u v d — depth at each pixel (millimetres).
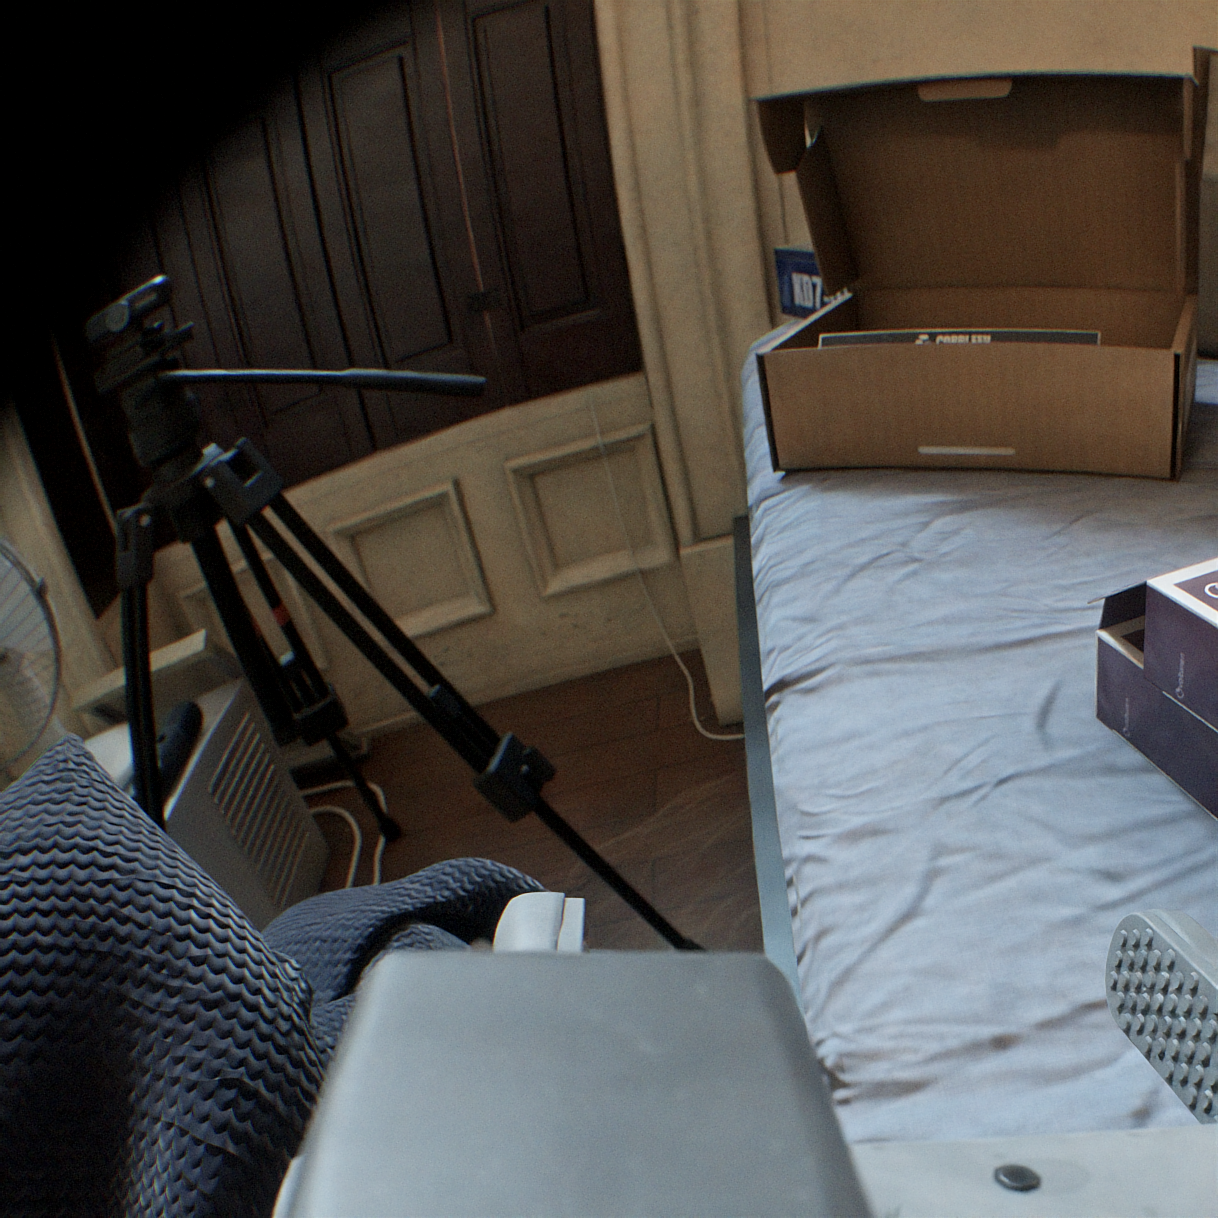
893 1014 267
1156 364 428
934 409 465
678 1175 50
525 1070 55
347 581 654
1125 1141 100
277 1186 190
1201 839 302
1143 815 309
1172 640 278
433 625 1247
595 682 1374
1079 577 408
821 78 745
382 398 1001
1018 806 313
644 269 845
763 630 433
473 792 1224
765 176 814
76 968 164
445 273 918
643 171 766
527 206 888
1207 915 282
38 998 154
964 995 267
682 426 1003
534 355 1041
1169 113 399
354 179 766
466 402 1053
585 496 1210
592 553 1275
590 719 1312
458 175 819
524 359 1040
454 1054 55
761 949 1026
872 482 485
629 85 684
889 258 514
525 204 885
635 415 1139
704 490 1069
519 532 1205
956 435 475
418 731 1335
